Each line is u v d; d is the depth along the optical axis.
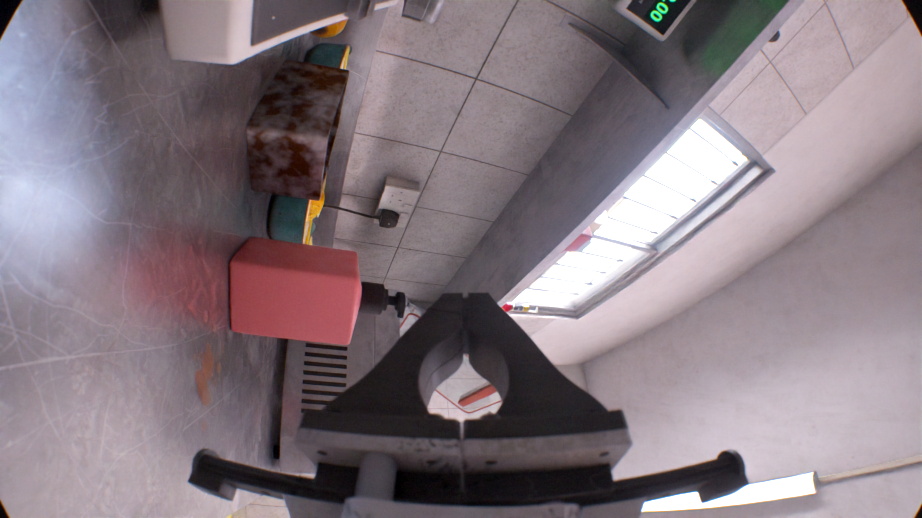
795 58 0.500
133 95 0.087
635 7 0.369
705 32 0.375
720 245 1.238
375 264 1.152
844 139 0.690
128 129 0.091
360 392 0.099
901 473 0.592
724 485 0.072
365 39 0.499
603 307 1.667
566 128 0.718
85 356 0.079
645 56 0.498
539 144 0.770
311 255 0.334
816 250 1.134
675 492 0.077
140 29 0.076
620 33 0.524
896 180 0.757
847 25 0.392
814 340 1.096
